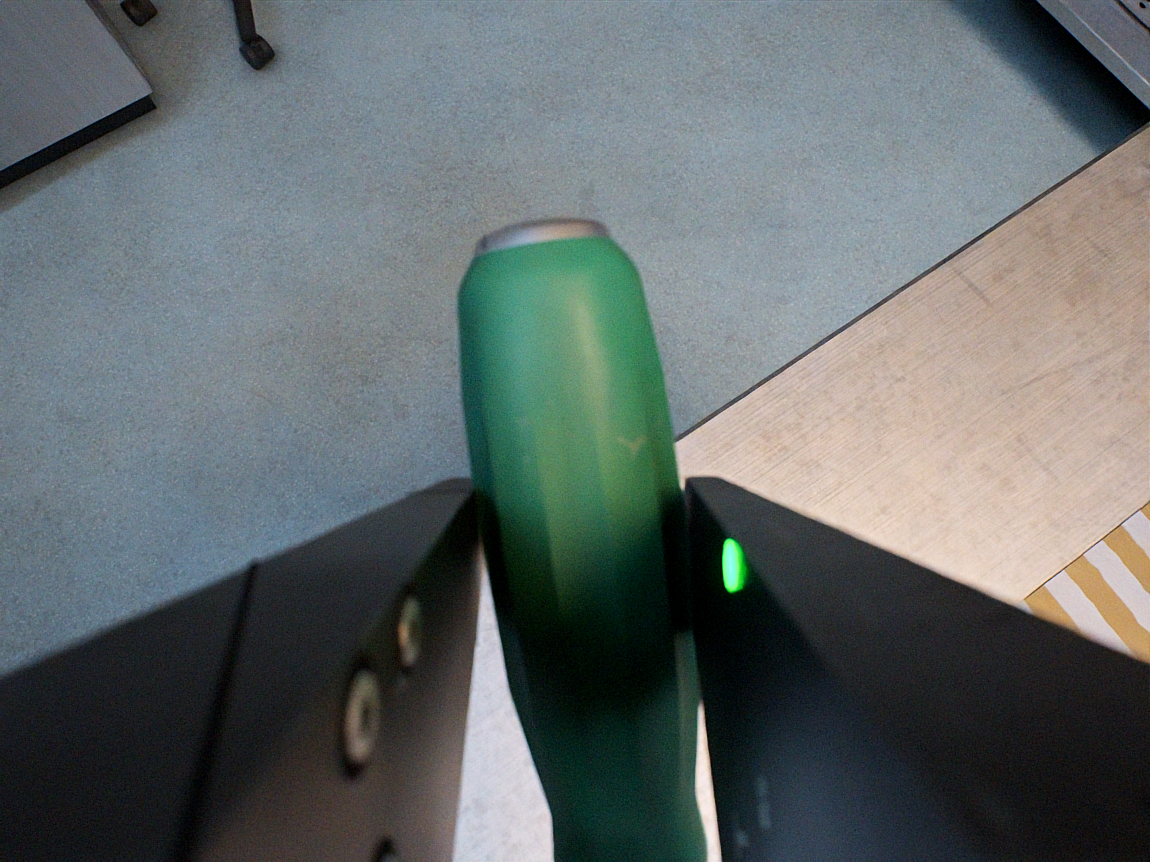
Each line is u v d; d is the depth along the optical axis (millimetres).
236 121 1467
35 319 1354
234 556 1240
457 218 1409
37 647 1201
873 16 1535
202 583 1228
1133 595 321
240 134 1459
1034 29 1526
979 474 337
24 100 1243
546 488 100
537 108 1475
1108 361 351
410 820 68
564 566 101
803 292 1368
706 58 1507
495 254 103
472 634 106
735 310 1359
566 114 1471
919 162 1442
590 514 101
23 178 1433
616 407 100
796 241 1396
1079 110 1474
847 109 1475
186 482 1273
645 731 104
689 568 111
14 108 1245
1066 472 337
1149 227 370
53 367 1329
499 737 307
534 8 1541
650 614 103
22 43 1171
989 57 1508
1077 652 51
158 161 1443
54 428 1299
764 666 67
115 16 1535
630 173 1436
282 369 1328
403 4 1543
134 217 1410
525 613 104
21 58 1188
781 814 61
